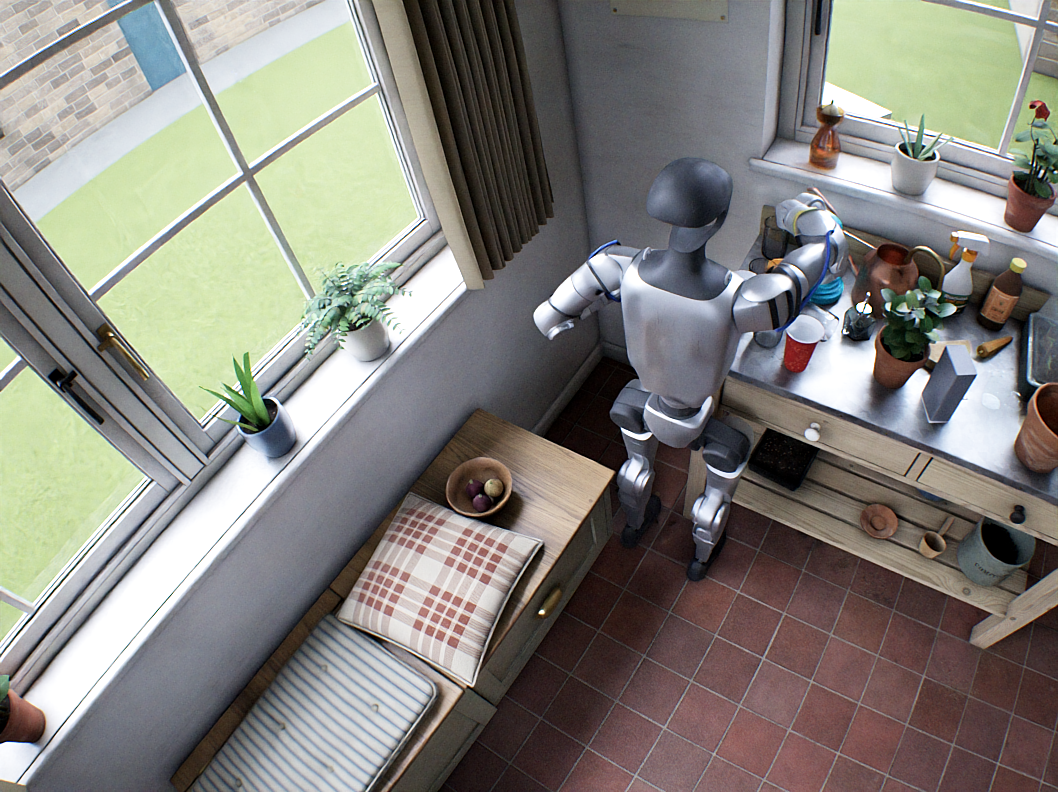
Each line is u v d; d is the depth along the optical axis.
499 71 1.117
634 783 1.361
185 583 1.027
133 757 1.026
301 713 1.147
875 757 1.259
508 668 1.481
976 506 1.042
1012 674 1.281
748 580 1.670
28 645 0.907
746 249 1.586
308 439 1.213
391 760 1.085
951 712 1.273
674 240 0.895
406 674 1.191
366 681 1.184
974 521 1.404
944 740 1.233
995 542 1.297
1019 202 1.000
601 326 2.250
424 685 1.169
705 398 1.069
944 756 1.204
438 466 1.587
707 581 1.695
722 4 1.110
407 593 1.248
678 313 0.929
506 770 1.440
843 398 1.101
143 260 0.930
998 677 1.289
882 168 1.259
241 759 1.092
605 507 1.610
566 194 1.715
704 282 0.893
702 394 1.053
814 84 1.260
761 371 1.182
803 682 1.440
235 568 1.147
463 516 1.412
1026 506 0.948
